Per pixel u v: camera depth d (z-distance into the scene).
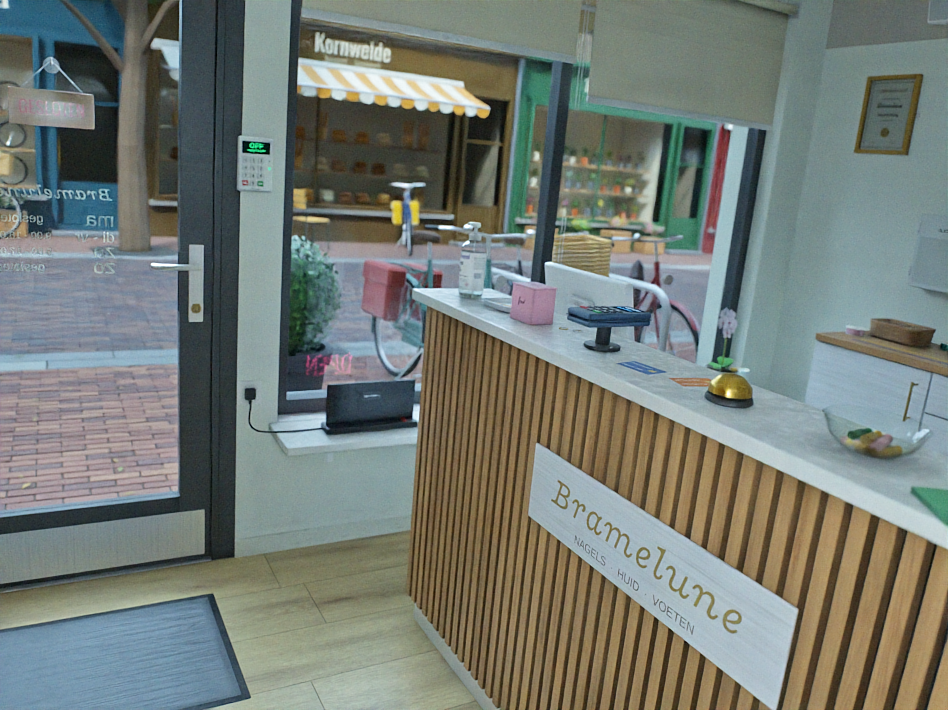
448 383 2.127
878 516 1.036
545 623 1.738
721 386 1.299
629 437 1.461
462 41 2.645
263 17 2.346
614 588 1.521
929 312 3.155
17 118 2.104
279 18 2.369
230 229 2.457
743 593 1.218
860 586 1.059
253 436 2.661
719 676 1.290
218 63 2.317
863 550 1.039
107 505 2.484
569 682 1.662
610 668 1.534
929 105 3.119
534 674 1.786
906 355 2.818
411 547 2.393
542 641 1.751
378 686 2.129
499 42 2.713
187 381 2.512
